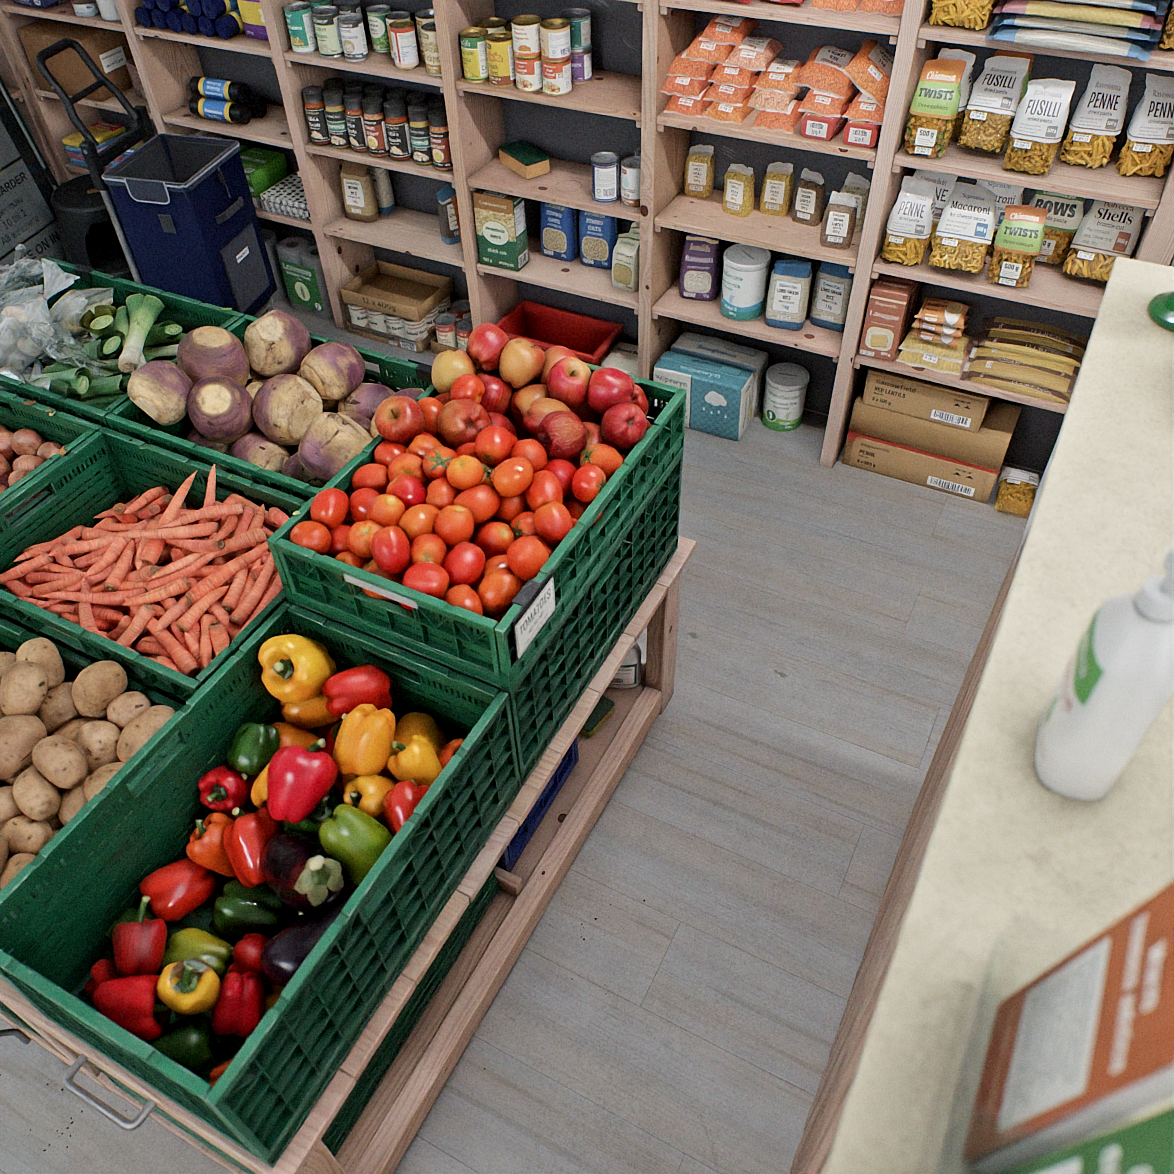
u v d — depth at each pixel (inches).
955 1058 23.47
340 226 125.44
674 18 91.75
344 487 60.77
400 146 112.58
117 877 53.75
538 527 56.37
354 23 105.36
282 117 124.28
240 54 124.79
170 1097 48.71
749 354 115.36
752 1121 66.28
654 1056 69.33
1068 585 33.83
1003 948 25.25
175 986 48.72
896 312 97.15
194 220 115.72
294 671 56.63
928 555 102.41
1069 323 98.16
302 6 108.35
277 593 63.03
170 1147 66.34
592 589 62.49
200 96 124.48
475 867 58.16
